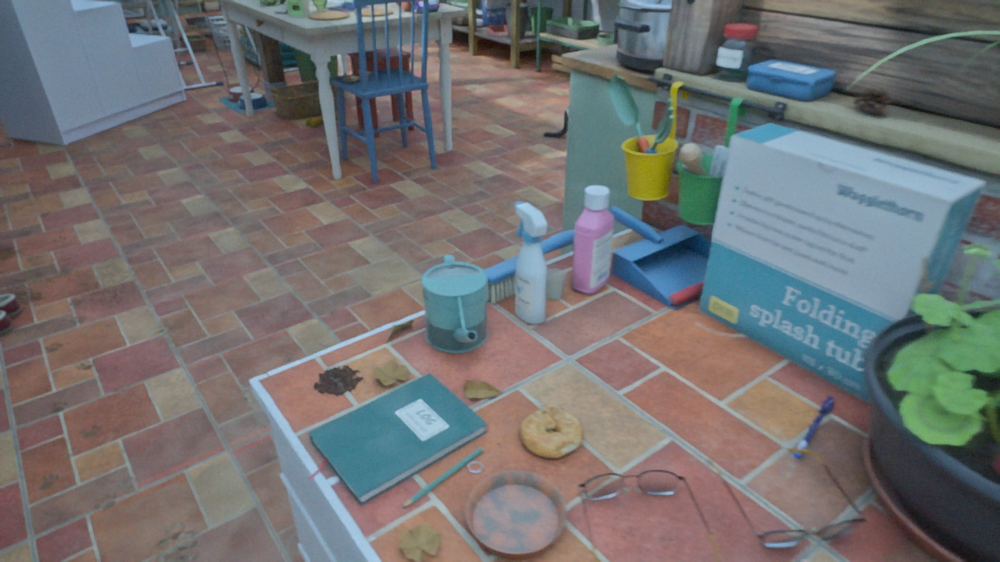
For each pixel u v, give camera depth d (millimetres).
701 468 896
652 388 1038
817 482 875
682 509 838
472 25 5666
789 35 1227
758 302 1113
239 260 2651
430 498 855
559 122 4182
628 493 860
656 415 985
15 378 2023
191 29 6312
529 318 1183
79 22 3782
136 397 1945
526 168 3505
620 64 1743
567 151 1986
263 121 4206
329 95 3157
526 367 1084
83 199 3166
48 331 2234
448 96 3573
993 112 1013
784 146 1007
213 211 3049
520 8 5279
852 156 969
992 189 952
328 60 3079
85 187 3297
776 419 978
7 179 3379
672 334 1162
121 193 3227
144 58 4237
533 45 5413
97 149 3762
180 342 2177
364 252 2707
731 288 1150
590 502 847
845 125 1077
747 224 1081
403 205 3103
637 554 782
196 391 1970
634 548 789
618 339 1152
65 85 3762
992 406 709
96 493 1640
